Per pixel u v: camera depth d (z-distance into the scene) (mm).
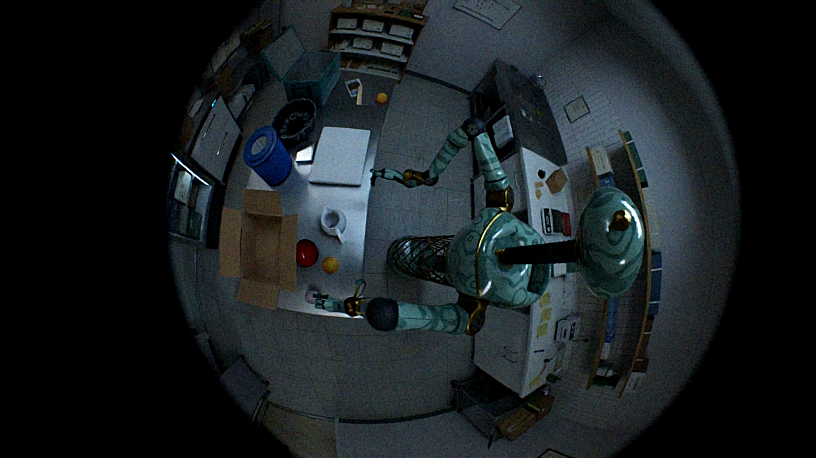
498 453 521
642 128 787
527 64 1808
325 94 658
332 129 685
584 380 880
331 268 592
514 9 1005
